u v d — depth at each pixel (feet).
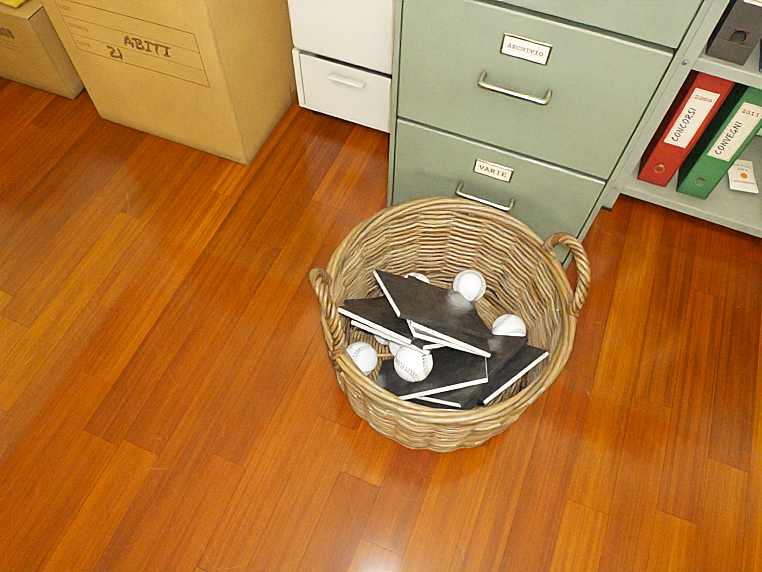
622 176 4.610
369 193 5.017
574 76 3.092
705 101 3.937
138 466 3.794
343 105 5.098
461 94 3.491
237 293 4.483
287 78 5.269
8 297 4.419
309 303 4.451
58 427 3.911
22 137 5.285
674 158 4.427
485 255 4.157
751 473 3.848
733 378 4.204
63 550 3.516
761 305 4.528
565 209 3.961
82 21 4.352
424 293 3.912
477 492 3.760
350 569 3.510
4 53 5.301
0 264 4.571
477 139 3.744
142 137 5.306
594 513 3.704
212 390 4.077
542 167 3.726
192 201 4.934
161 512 3.650
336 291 3.738
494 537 3.621
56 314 4.354
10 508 3.631
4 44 5.176
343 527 3.633
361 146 5.298
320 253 4.688
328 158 5.214
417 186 4.371
